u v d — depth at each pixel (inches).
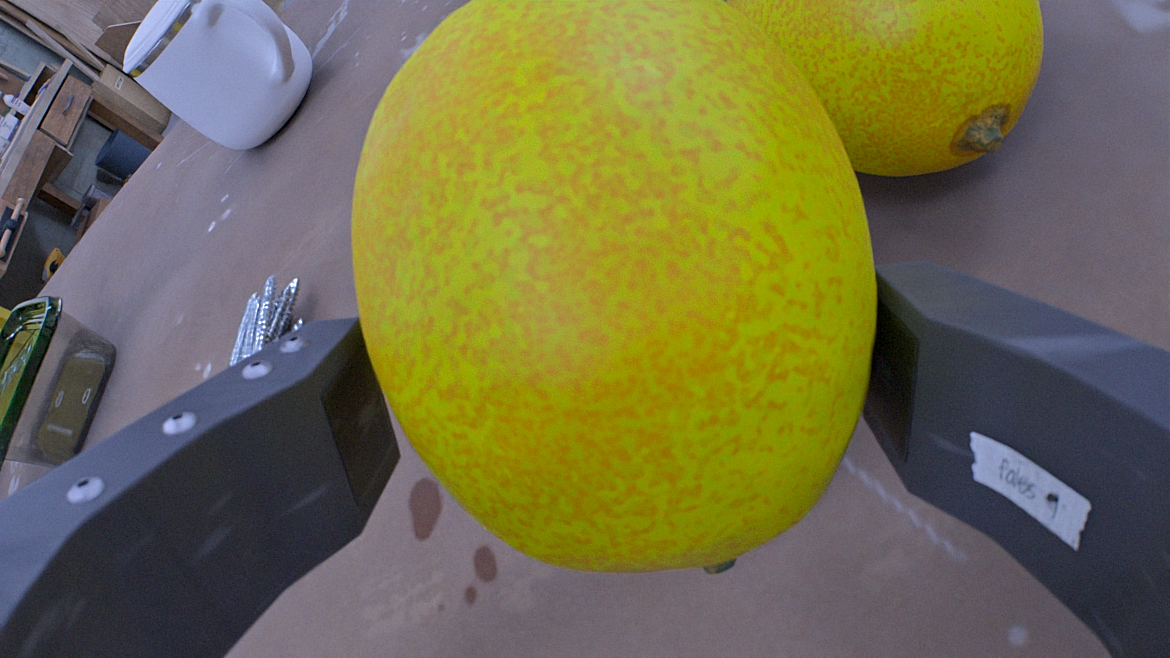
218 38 14.24
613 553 3.07
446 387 2.88
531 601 7.02
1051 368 2.33
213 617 2.69
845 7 4.88
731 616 5.85
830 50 5.10
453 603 7.54
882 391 3.53
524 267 2.59
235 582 2.83
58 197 119.50
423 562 8.04
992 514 2.80
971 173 6.35
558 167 2.58
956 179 6.42
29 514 2.18
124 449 2.61
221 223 16.47
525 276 2.59
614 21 2.81
